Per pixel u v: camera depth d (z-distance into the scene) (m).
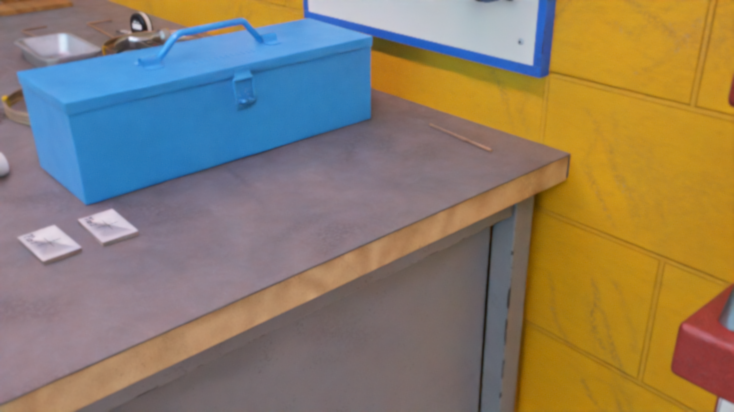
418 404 1.080
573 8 0.922
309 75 1.017
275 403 0.874
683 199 0.887
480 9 1.012
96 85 0.862
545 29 0.941
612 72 0.908
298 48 1.008
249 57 0.968
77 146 0.833
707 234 0.878
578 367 1.102
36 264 0.748
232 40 1.046
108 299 0.688
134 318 0.660
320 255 0.755
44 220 0.835
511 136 1.051
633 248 0.963
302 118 1.036
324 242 0.780
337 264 0.762
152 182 0.913
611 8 0.883
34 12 1.873
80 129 0.829
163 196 0.888
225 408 0.822
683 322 0.561
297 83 1.009
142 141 0.884
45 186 0.919
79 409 0.652
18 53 1.507
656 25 0.847
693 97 0.840
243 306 0.695
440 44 1.086
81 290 0.703
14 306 0.680
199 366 0.728
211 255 0.759
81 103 0.817
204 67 0.927
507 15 0.980
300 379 0.889
